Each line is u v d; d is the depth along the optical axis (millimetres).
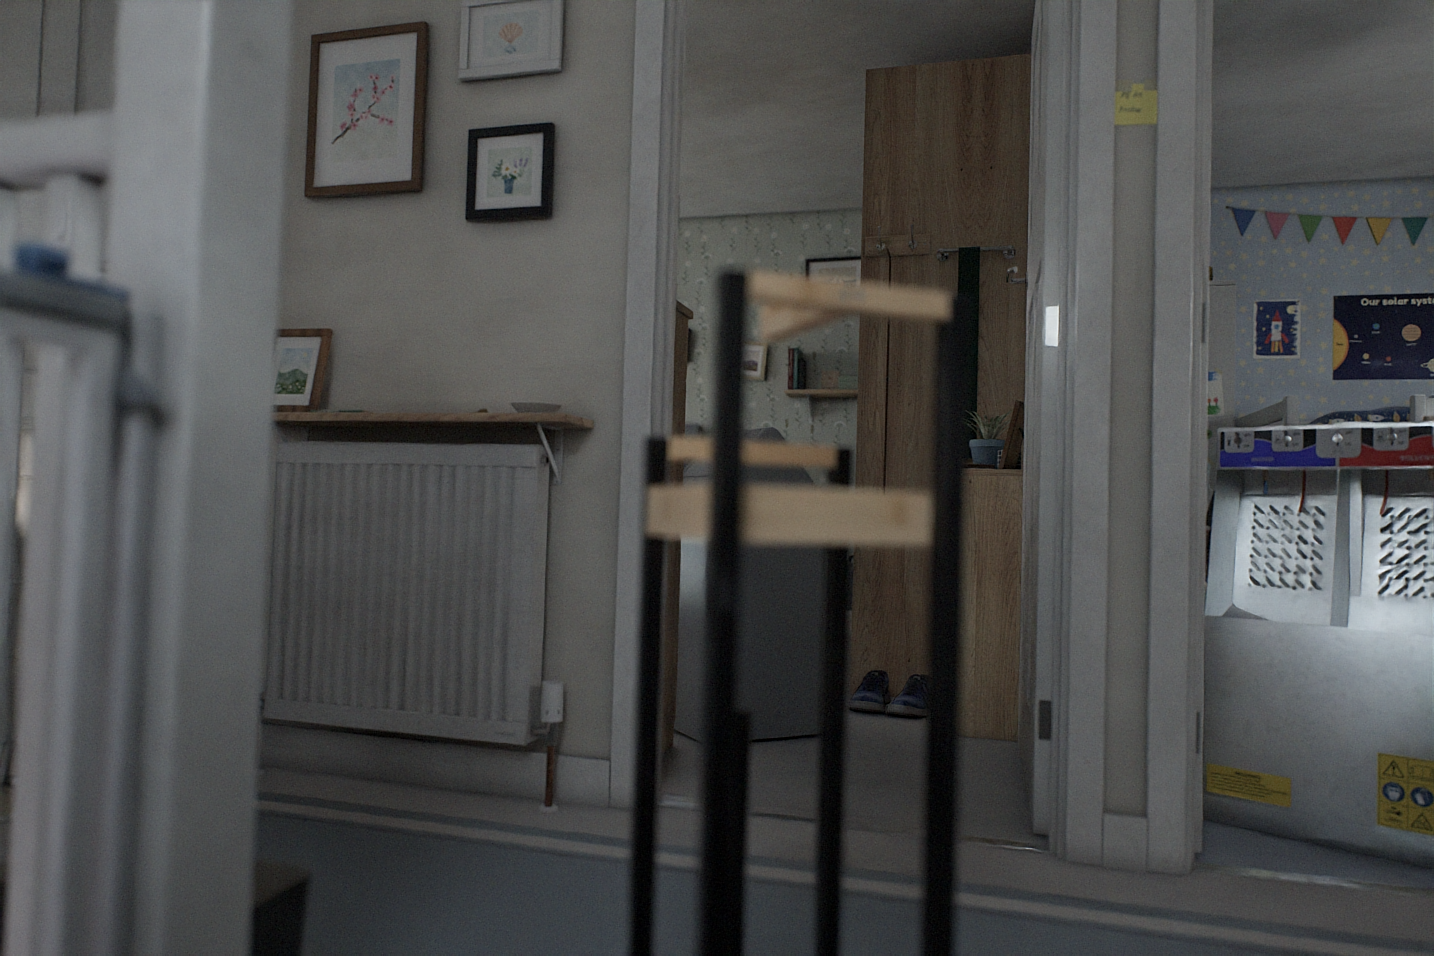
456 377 2132
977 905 1516
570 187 2076
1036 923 1457
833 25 3414
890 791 2160
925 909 753
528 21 2095
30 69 2393
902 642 3300
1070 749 1746
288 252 2266
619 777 1976
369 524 2068
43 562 855
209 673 791
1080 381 1767
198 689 780
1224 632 2008
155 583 765
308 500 2106
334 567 2081
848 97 3998
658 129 2013
